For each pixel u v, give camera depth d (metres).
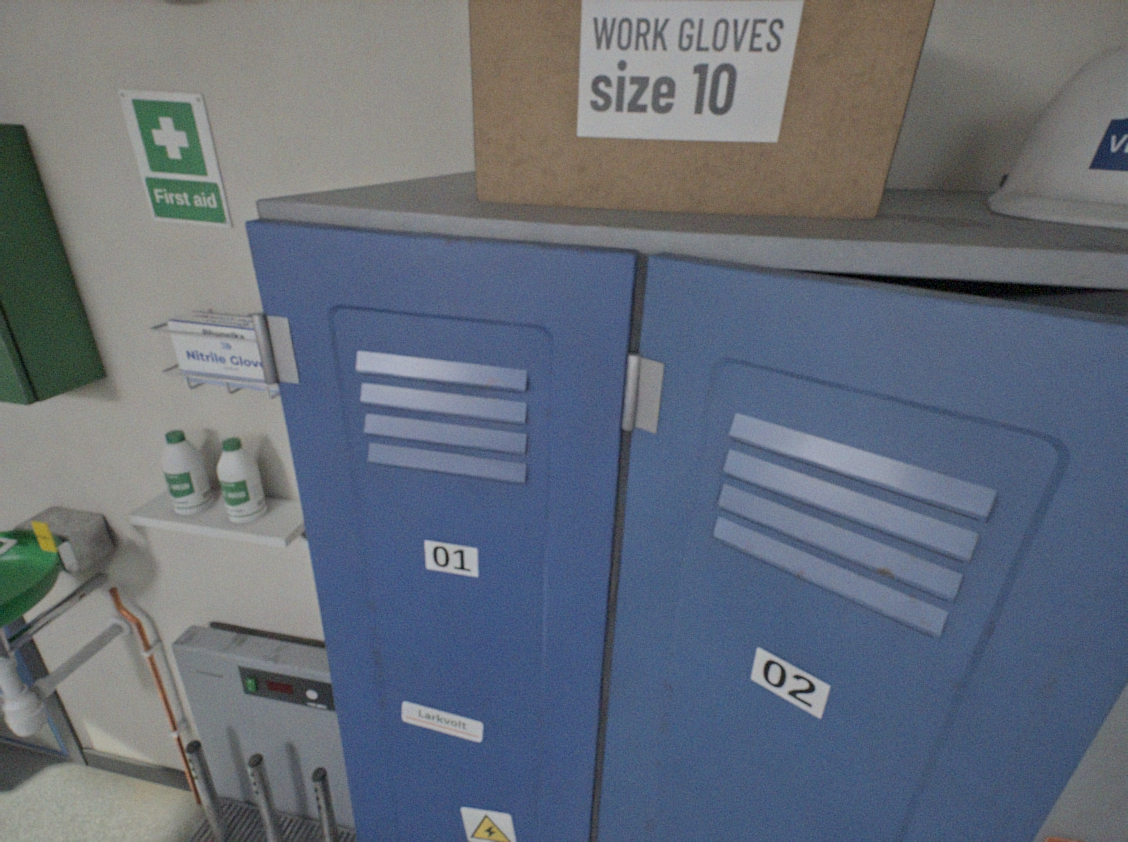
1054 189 0.509
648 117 0.468
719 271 0.358
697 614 0.461
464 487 0.497
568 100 0.471
